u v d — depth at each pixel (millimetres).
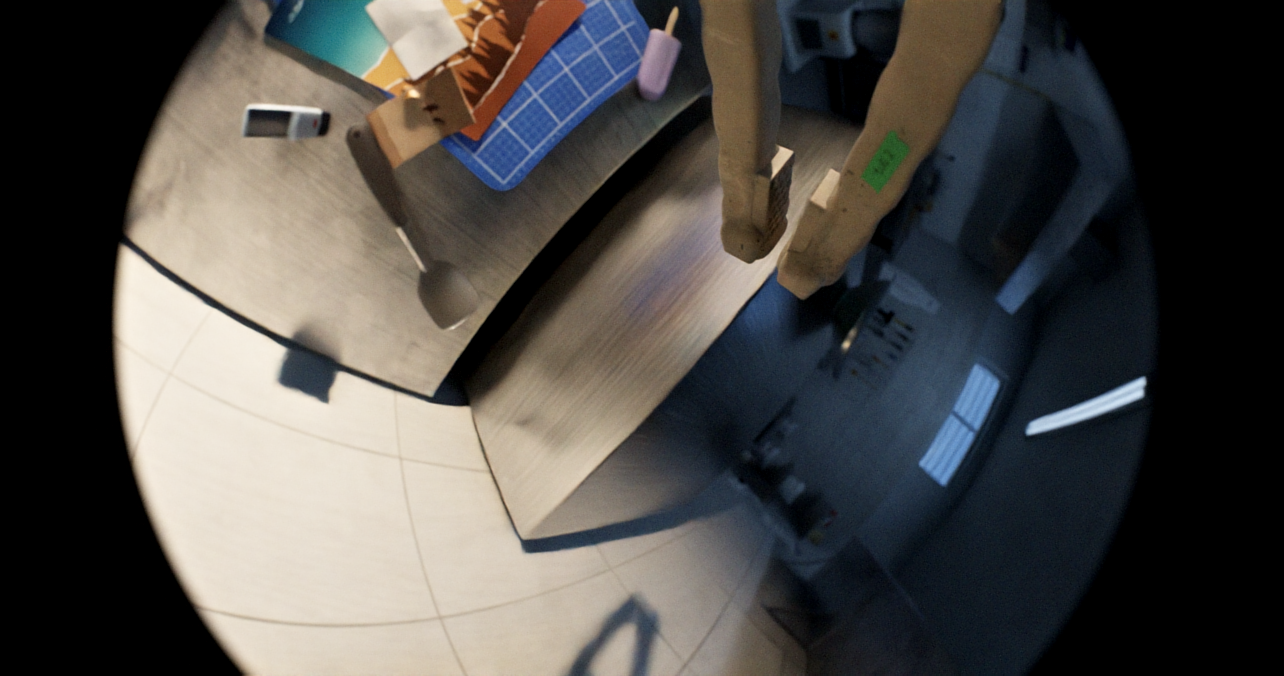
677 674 254
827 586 682
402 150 229
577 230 475
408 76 191
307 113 114
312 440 198
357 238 246
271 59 81
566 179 371
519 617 228
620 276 382
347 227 233
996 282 1504
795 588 743
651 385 298
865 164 50
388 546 191
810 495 2127
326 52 120
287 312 216
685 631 349
